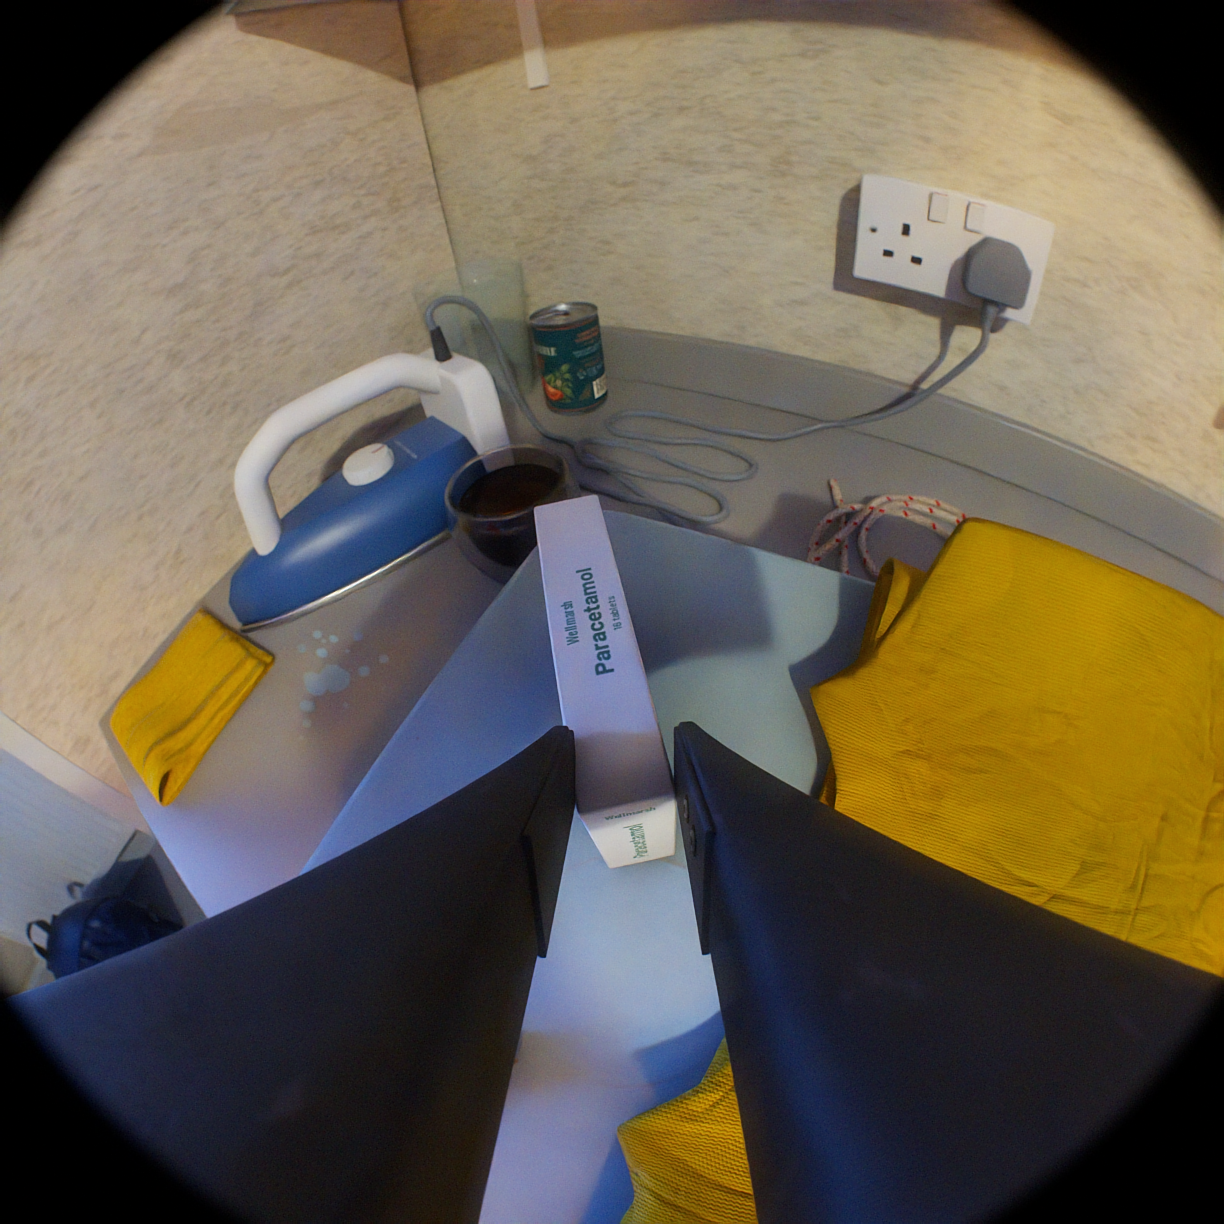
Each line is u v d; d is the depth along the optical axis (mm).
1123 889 102
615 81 303
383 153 373
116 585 321
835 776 160
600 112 333
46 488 239
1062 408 326
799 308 406
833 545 346
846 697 167
